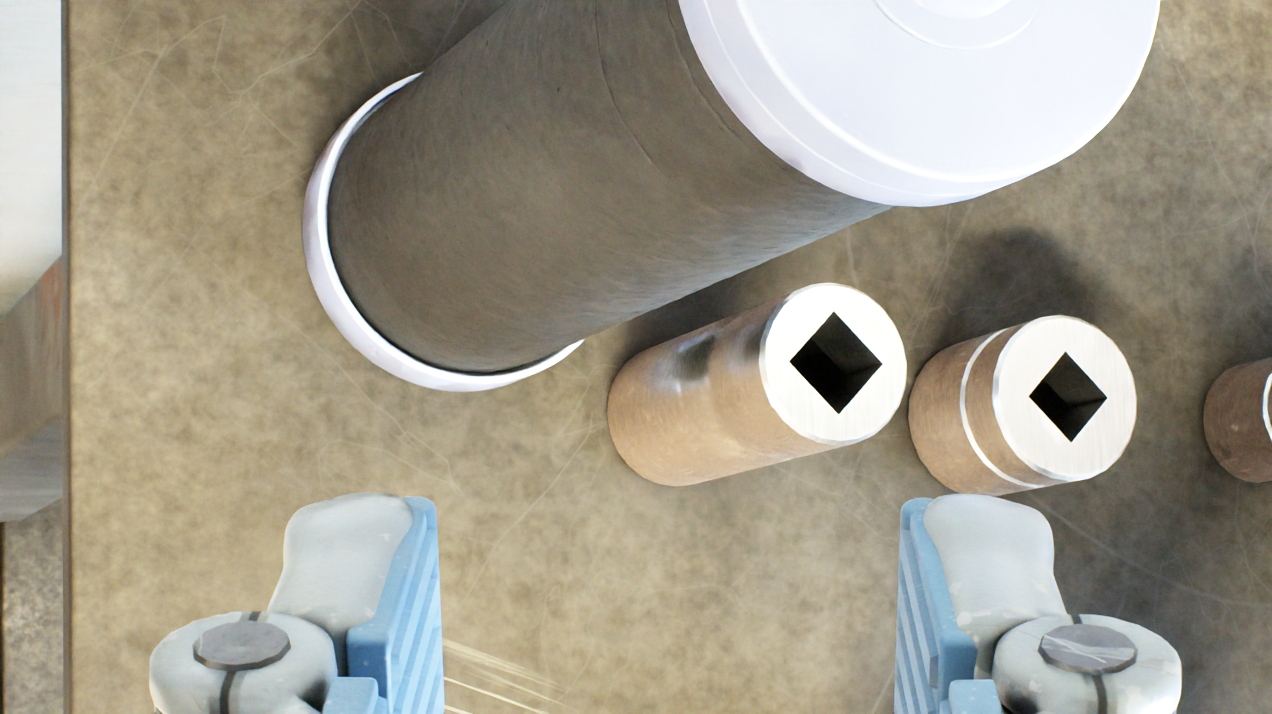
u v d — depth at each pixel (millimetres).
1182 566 553
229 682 199
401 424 490
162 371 474
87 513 465
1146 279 560
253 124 488
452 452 493
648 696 501
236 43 489
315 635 206
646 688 502
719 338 461
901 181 315
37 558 1149
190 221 480
